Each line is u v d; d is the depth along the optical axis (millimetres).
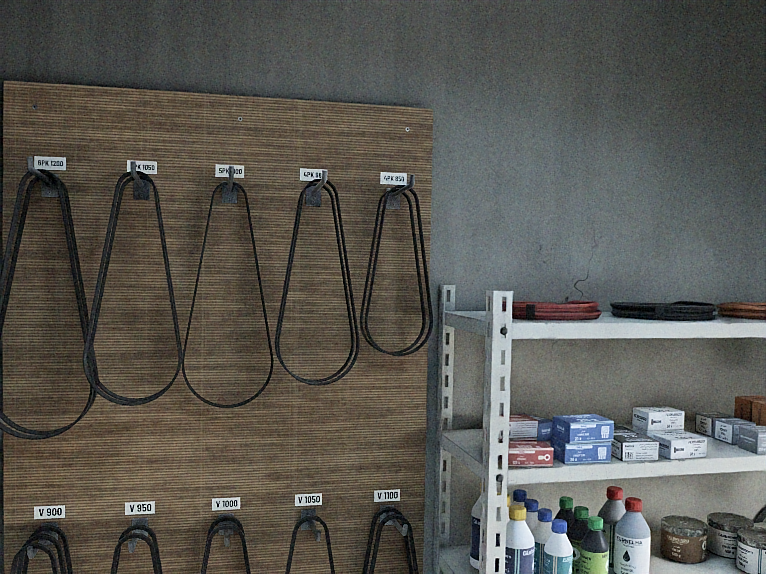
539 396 1758
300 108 1571
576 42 1743
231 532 1572
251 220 1557
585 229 1767
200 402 1548
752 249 1876
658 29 1790
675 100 1809
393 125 1618
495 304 1354
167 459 1538
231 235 1549
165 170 1514
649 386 1824
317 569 1620
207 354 1548
